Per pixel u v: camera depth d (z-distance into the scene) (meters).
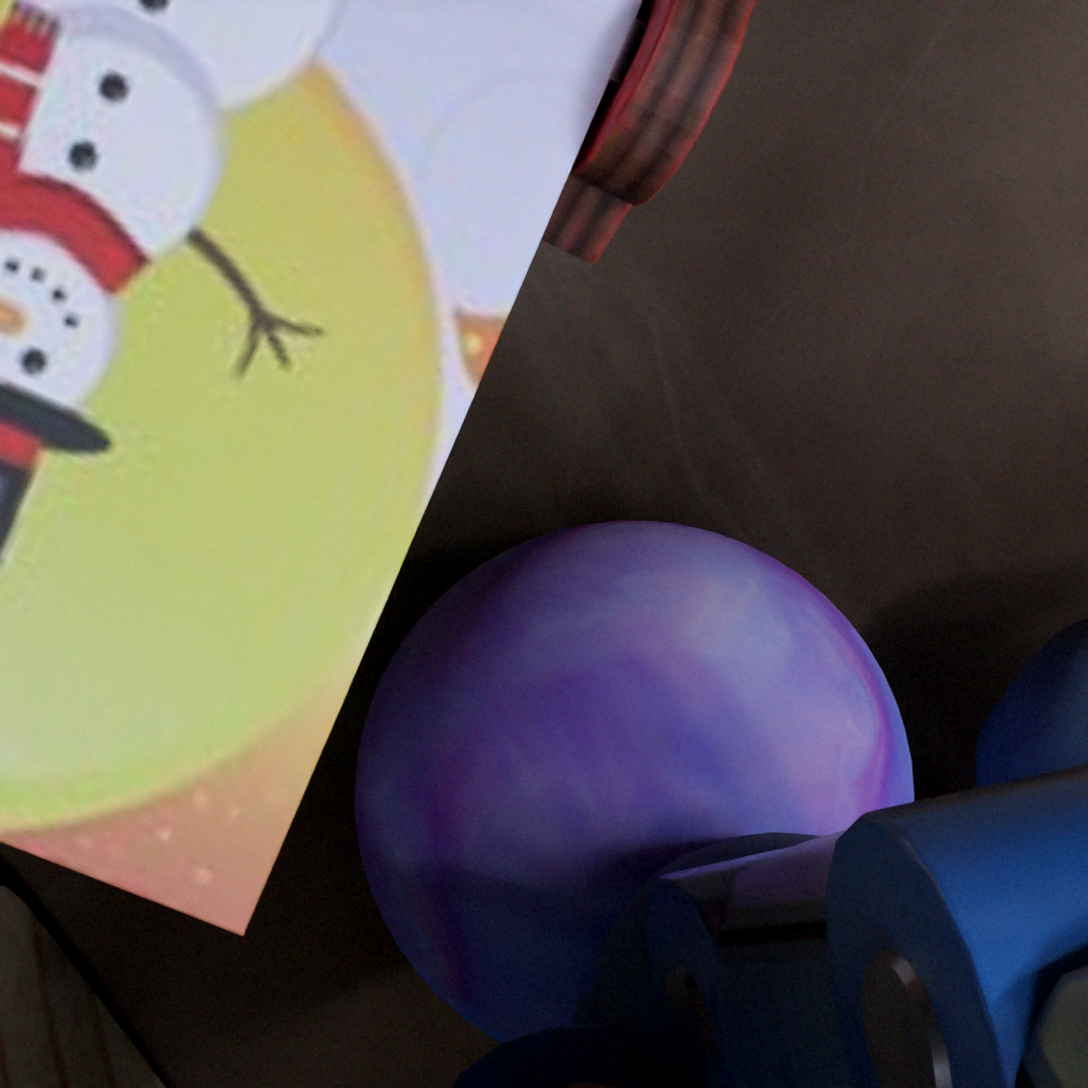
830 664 0.149
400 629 0.176
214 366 0.104
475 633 0.149
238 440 0.104
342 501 0.106
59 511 0.103
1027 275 0.157
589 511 0.169
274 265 0.105
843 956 0.096
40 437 0.102
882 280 0.158
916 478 0.166
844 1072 0.099
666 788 0.142
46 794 0.103
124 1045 0.198
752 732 0.144
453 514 0.170
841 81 0.150
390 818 0.150
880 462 0.166
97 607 0.103
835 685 0.148
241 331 0.104
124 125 0.103
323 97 0.105
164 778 0.104
